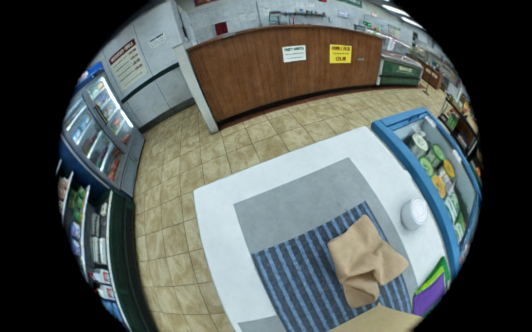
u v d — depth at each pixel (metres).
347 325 0.172
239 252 0.328
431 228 0.253
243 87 1.650
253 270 0.302
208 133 1.955
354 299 0.216
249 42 1.205
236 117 2.004
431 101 2.098
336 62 1.670
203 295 0.921
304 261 0.296
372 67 1.827
